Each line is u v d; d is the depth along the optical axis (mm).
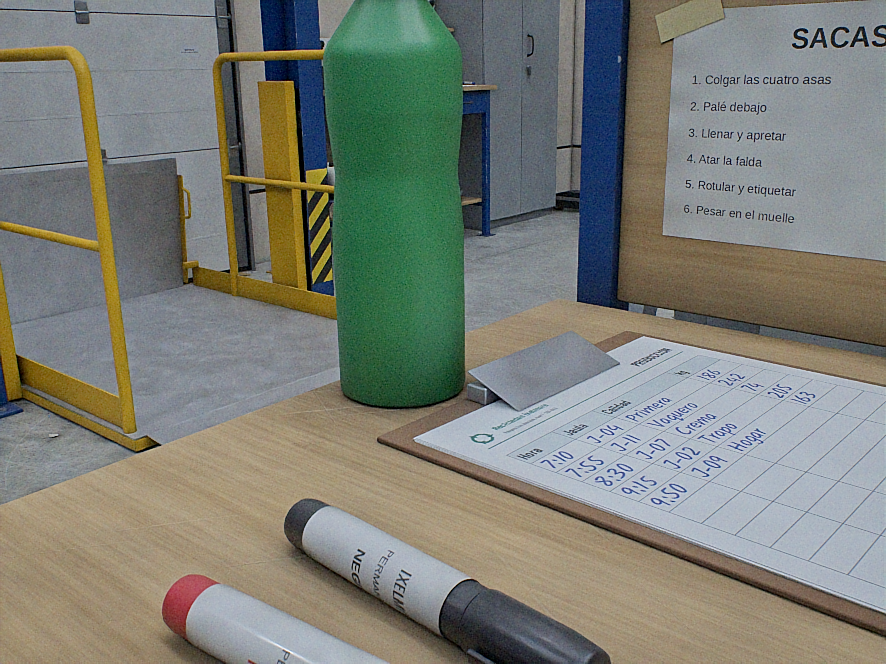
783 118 545
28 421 2816
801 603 289
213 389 2927
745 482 365
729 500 351
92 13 3944
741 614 285
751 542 320
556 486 365
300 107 3668
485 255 5151
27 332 3602
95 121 2332
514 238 5639
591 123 624
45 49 2367
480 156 5774
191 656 269
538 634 244
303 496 369
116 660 268
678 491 359
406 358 451
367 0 419
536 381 470
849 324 549
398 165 425
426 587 272
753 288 584
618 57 599
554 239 5585
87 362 3219
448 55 421
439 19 429
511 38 5738
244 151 4667
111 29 4024
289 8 3750
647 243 626
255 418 452
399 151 422
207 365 3165
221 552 327
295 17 3563
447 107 427
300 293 3820
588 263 653
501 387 456
